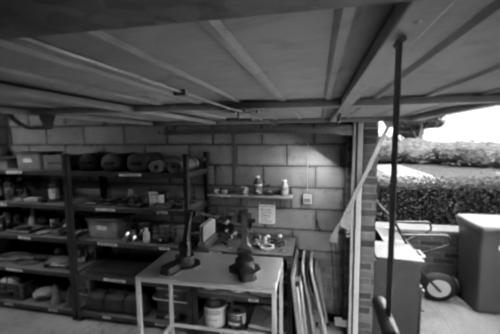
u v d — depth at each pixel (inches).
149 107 53.10
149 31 17.43
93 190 122.40
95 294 107.78
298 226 106.12
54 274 108.45
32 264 115.03
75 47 20.36
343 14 14.50
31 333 100.89
